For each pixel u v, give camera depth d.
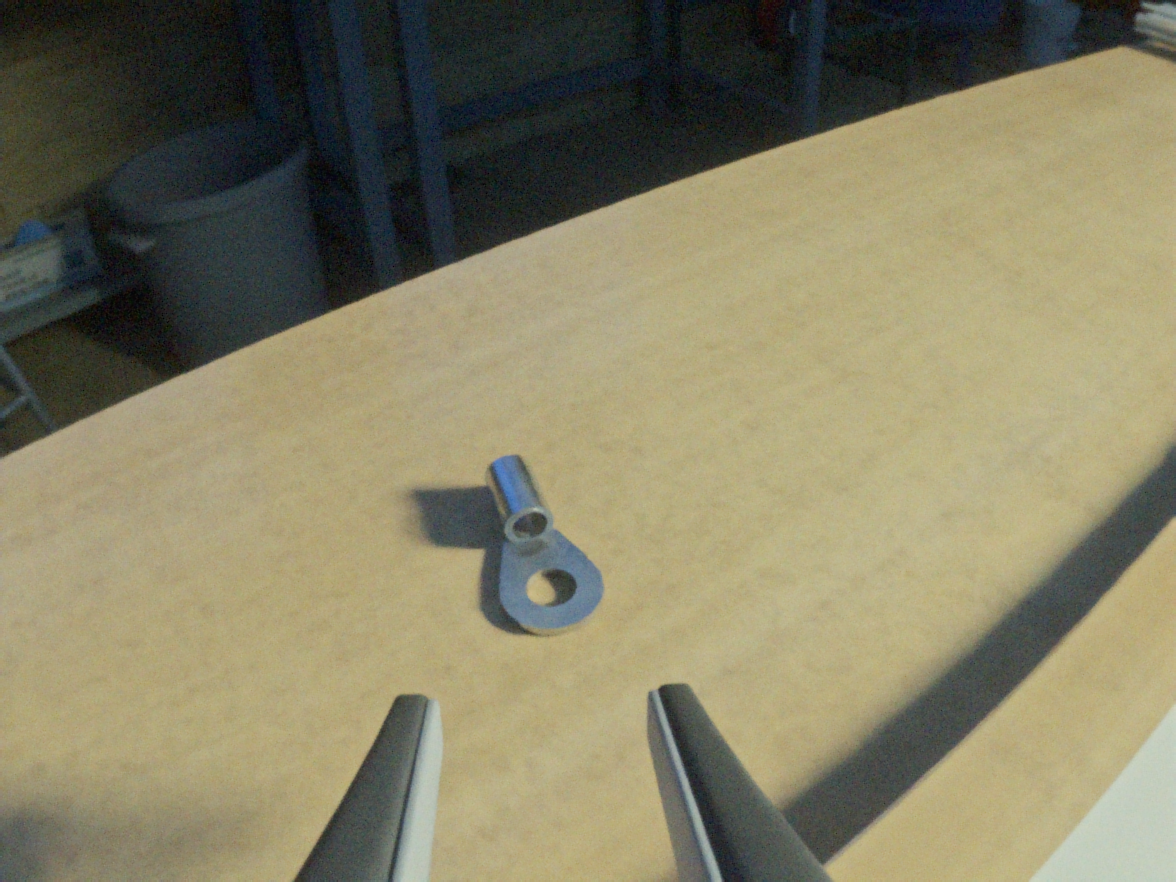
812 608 0.144
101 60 1.702
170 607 0.147
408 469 0.172
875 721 0.128
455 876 0.112
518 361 0.197
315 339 0.207
